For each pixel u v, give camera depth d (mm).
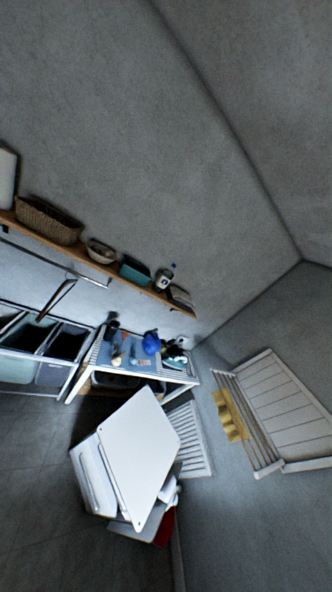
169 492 640
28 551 683
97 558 785
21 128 503
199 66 463
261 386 978
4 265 800
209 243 913
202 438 1098
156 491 628
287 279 1144
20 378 952
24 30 381
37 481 867
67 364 884
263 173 677
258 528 705
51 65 430
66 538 777
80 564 740
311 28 261
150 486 629
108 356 997
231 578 693
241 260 1032
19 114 482
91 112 509
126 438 713
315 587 507
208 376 1379
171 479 683
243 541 725
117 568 796
